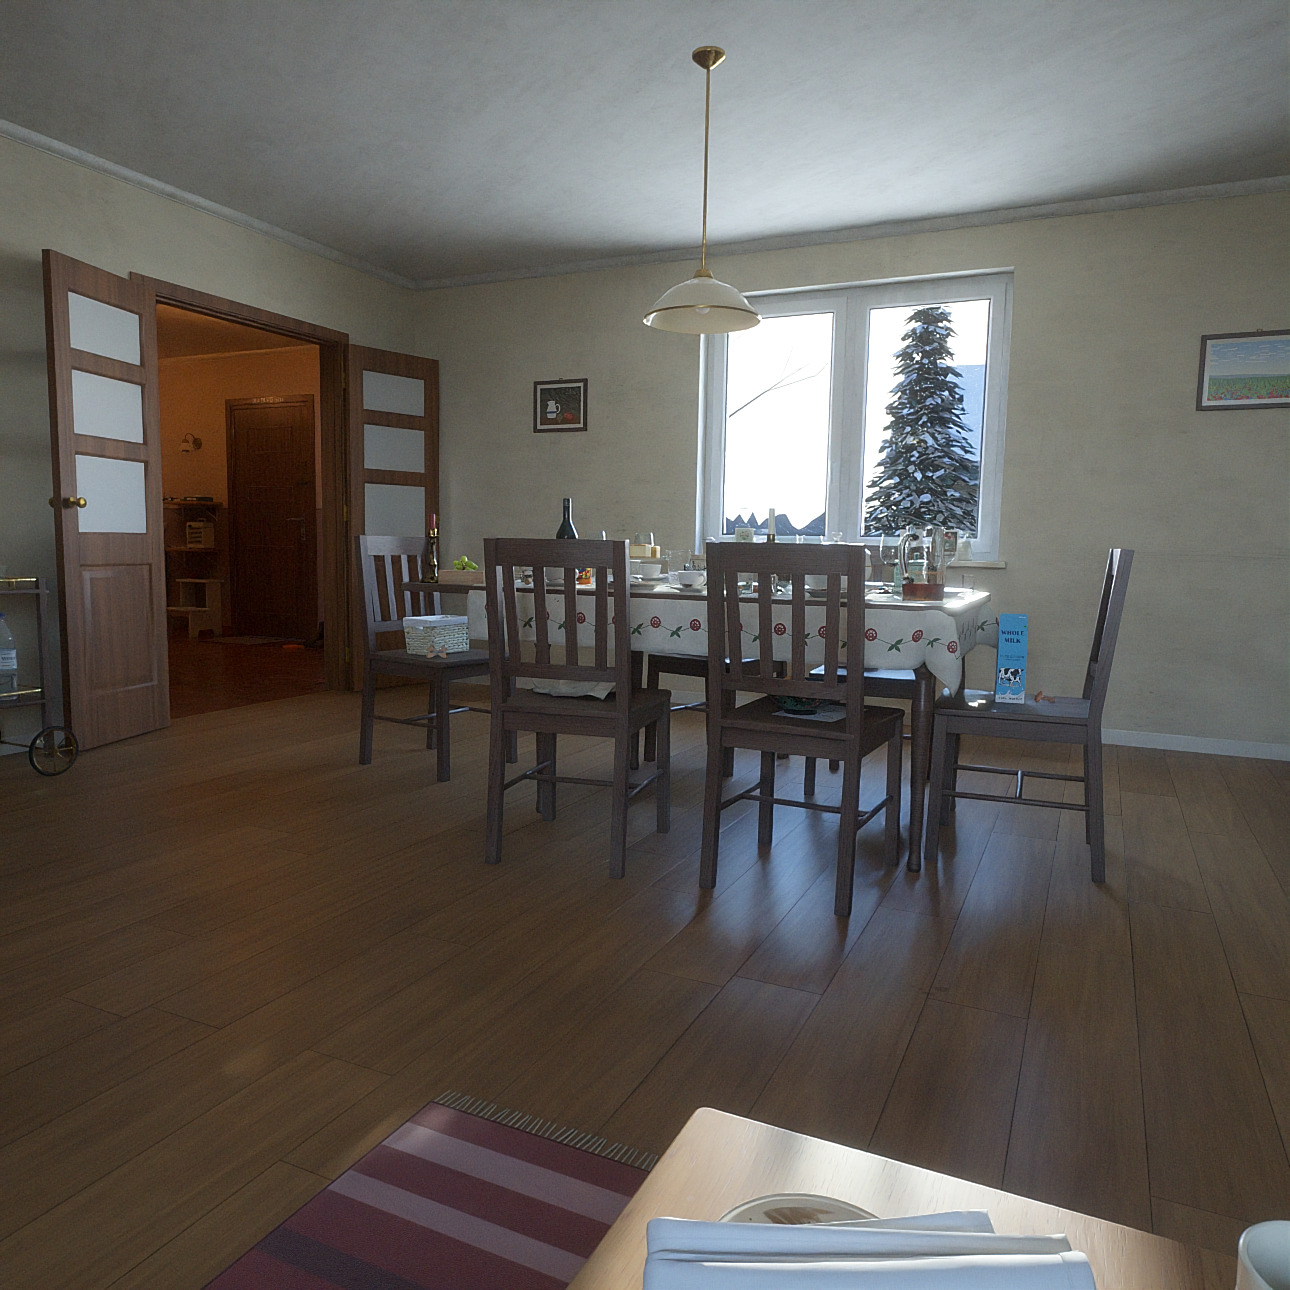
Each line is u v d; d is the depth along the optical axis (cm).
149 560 439.0
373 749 418.1
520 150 396.0
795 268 503.9
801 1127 152.5
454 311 596.2
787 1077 166.7
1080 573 459.0
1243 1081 168.2
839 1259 52.8
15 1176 137.5
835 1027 184.3
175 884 253.0
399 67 327.9
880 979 205.1
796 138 379.3
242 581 872.7
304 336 533.3
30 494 398.8
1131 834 313.4
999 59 315.1
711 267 523.3
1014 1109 158.5
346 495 563.0
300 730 456.1
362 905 240.9
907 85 334.1
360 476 561.2
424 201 458.1
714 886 258.3
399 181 432.9
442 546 615.9
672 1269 52.6
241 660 705.7
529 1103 157.6
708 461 546.7
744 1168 71.3
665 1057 172.5
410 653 383.4
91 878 256.2
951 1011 191.5
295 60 324.4
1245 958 219.1
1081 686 463.2
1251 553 428.7
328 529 567.8
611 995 195.6
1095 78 326.6
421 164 412.7
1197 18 288.8
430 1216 130.1
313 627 839.1
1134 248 437.5
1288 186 409.1
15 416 391.3
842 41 305.7
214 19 299.5
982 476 483.7
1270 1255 52.6
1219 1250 127.3
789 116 359.9
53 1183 136.2
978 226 464.5
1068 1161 145.2
